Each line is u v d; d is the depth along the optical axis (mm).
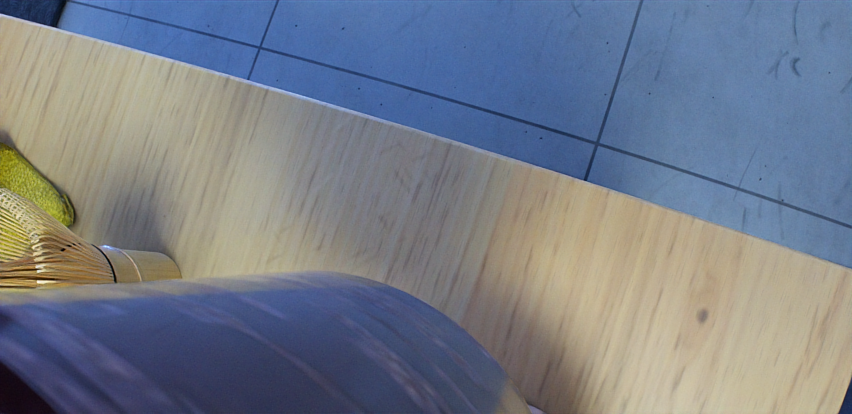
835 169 1074
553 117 1180
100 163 321
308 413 61
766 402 252
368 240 290
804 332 251
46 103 331
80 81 328
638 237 267
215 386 56
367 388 73
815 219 1076
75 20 1409
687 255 263
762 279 256
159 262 295
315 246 294
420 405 79
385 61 1250
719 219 1110
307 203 297
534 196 277
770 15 1115
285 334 74
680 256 264
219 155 307
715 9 1136
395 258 287
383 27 1257
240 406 55
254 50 1307
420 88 1233
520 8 1207
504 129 1196
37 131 331
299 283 99
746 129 1111
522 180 279
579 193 274
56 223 240
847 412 1037
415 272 285
